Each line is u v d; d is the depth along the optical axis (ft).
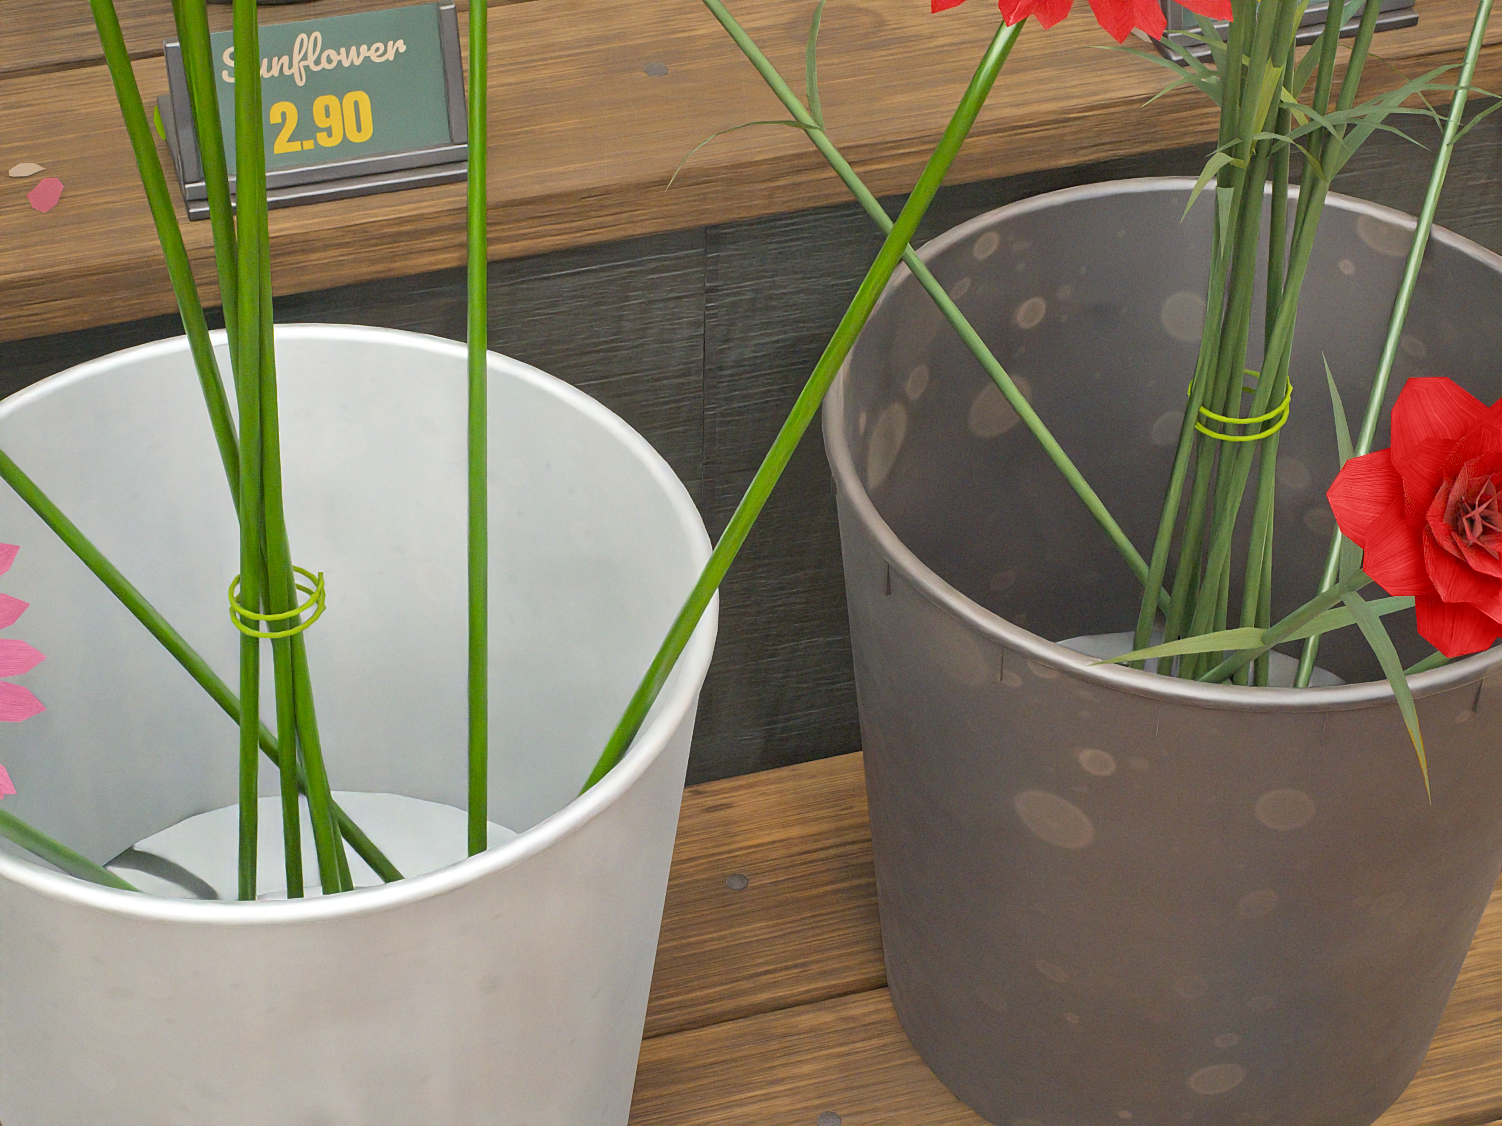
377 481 3.288
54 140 3.298
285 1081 2.841
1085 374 3.500
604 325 3.458
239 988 2.745
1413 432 2.311
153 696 3.378
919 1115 3.461
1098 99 3.383
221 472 3.270
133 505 3.251
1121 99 3.388
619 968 3.004
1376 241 3.378
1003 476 3.526
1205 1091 3.286
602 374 3.497
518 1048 2.929
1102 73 3.410
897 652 3.085
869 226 3.475
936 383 3.390
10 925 2.773
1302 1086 3.306
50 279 3.162
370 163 3.233
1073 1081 3.317
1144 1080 3.281
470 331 3.109
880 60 3.420
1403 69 3.466
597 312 3.445
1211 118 3.435
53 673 3.278
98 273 3.173
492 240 3.277
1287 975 3.158
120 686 3.347
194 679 3.391
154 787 3.435
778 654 3.821
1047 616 3.663
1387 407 3.462
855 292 3.524
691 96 3.369
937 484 3.461
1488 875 3.242
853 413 3.217
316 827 3.071
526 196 3.257
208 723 3.428
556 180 3.265
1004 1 2.243
